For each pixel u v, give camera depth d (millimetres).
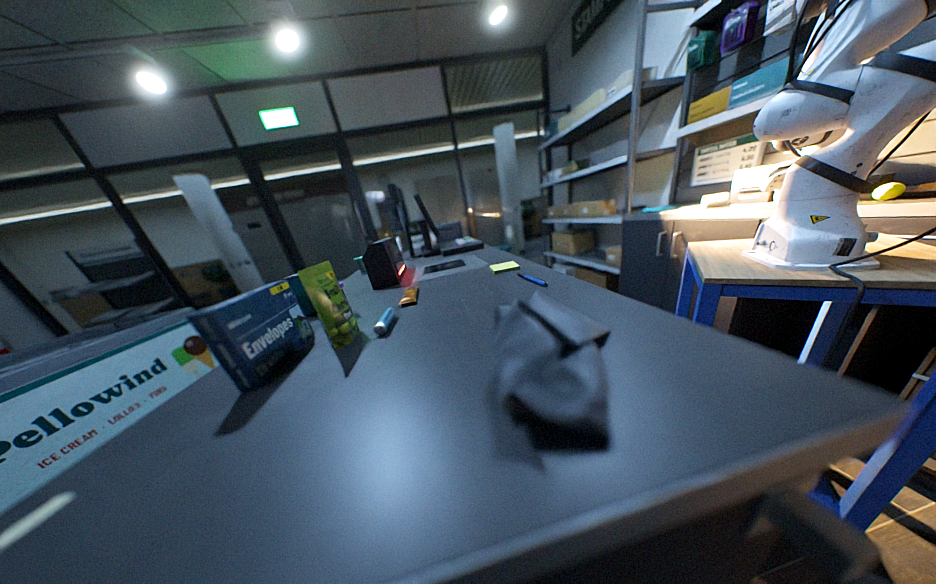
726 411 167
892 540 647
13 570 156
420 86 2400
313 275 359
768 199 956
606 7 1682
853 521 573
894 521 678
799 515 182
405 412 223
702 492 138
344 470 179
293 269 2764
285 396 284
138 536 161
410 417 216
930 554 615
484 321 377
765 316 1096
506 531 128
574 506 132
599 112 1655
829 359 470
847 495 579
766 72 950
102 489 204
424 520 139
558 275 528
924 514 680
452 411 214
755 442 146
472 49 2288
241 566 135
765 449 141
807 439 143
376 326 389
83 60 1635
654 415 174
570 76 2236
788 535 191
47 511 193
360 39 1918
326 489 168
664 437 158
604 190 2152
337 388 280
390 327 426
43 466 892
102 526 173
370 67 2265
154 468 216
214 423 261
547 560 132
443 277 717
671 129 1491
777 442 143
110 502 191
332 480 173
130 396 1164
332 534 141
